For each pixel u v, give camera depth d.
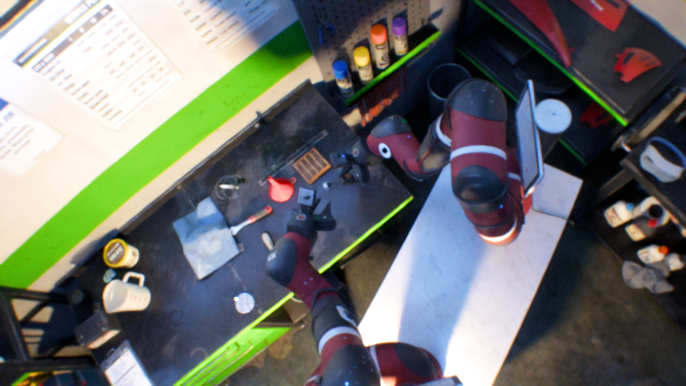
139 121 1.294
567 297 2.088
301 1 1.316
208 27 1.187
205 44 1.229
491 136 0.701
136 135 1.330
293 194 1.593
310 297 0.980
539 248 1.336
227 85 1.431
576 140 1.919
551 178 1.401
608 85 1.520
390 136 1.137
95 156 1.278
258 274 1.518
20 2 0.797
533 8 1.651
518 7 1.690
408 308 1.355
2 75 0.886
